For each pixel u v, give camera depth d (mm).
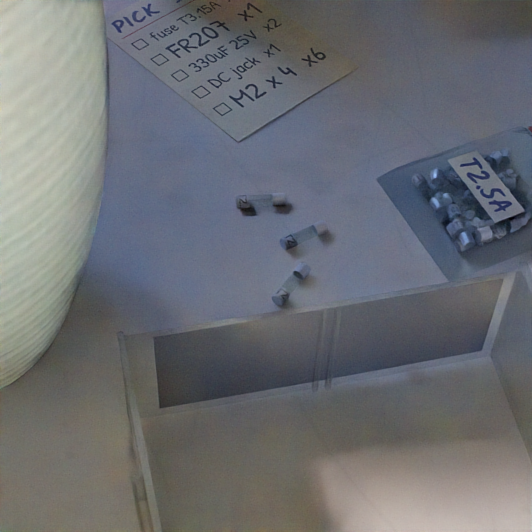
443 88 517
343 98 510
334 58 526
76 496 387
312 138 494
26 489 387
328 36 536
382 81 518
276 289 444
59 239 344
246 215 466
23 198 314
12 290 341
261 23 540
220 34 534
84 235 365
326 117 502
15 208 313
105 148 358
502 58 531
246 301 440
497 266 453
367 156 488
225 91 510
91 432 402
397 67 524
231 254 454
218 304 438
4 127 291
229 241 458
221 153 487
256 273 448
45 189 320
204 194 473
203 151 488
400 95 513
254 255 454
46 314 374
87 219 360
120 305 437
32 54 286
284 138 494
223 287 443
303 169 483
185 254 453
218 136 493
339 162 486
